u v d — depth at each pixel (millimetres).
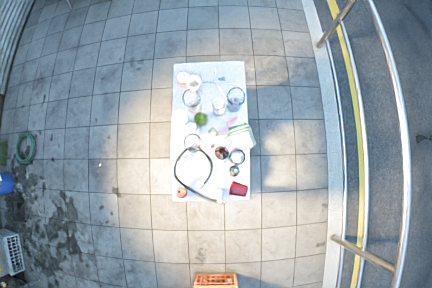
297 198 1844
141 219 1834
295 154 1883
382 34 1010
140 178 1872
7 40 1823
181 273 1781
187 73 1276
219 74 1316
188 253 1802
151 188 1862
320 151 1884
